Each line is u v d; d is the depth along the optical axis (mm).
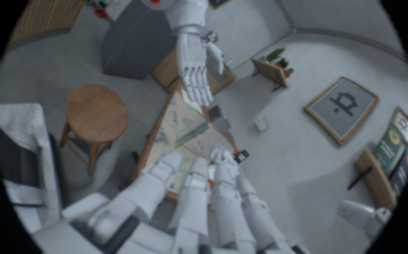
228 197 53
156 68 1663
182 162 302
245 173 717
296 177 471
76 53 627
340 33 585
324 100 571
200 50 251
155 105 1455
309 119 612
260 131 860
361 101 306
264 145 762
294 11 1126
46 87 312
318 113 569
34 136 107
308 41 1076
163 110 369
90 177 446
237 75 1844
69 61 542
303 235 228
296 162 526
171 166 61
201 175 68
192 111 551
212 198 61
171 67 1674
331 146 405
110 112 412
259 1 1295
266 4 1312
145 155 221
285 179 511
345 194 200
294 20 1316
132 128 968
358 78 357
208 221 604
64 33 447
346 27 425
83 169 431
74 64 596
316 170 407
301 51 1076
